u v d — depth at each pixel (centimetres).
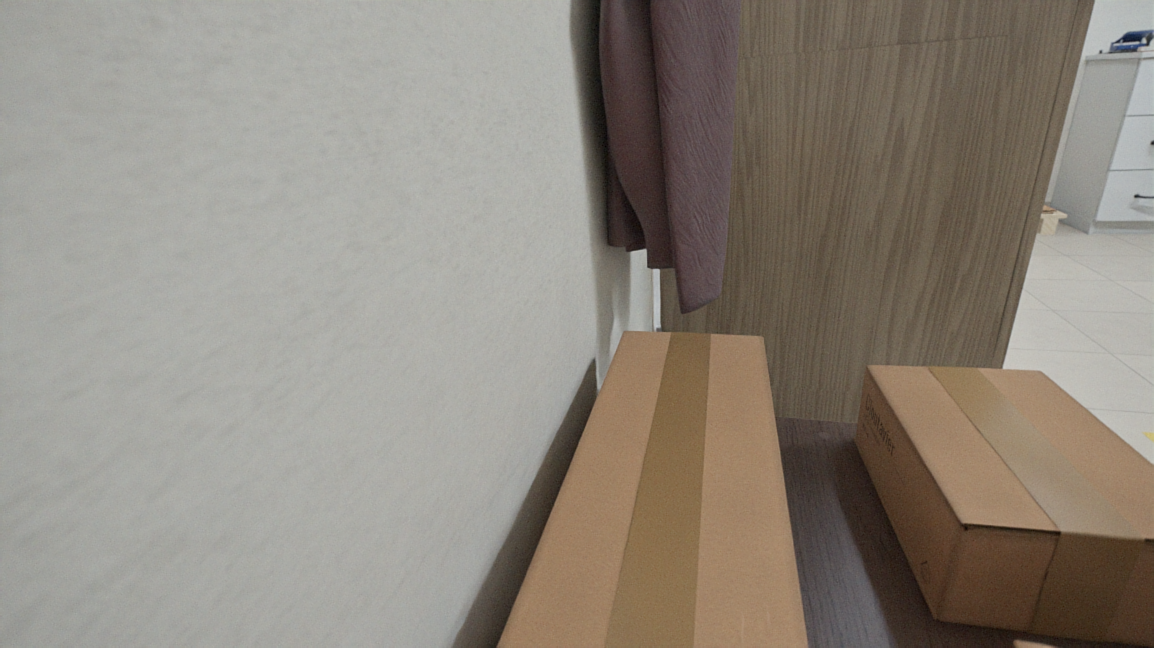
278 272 20.4
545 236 49.6
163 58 16.0
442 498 33.0
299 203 21.2
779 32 99.0
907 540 48.3
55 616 13.9
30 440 13.3
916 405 52.6
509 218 41.4
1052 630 40.5
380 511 27.0
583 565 35.6
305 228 21.6
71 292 14.0
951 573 40.6
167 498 16.6
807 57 99.0
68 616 14.2
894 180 102.6
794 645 29.6
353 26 23.8
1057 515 38.8
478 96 35.7
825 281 113.0
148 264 15.8
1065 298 195.6
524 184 44.1
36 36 13.1
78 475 14.3
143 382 15.8
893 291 110.1
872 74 97.3
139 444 15.7
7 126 12.6
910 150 100.0
